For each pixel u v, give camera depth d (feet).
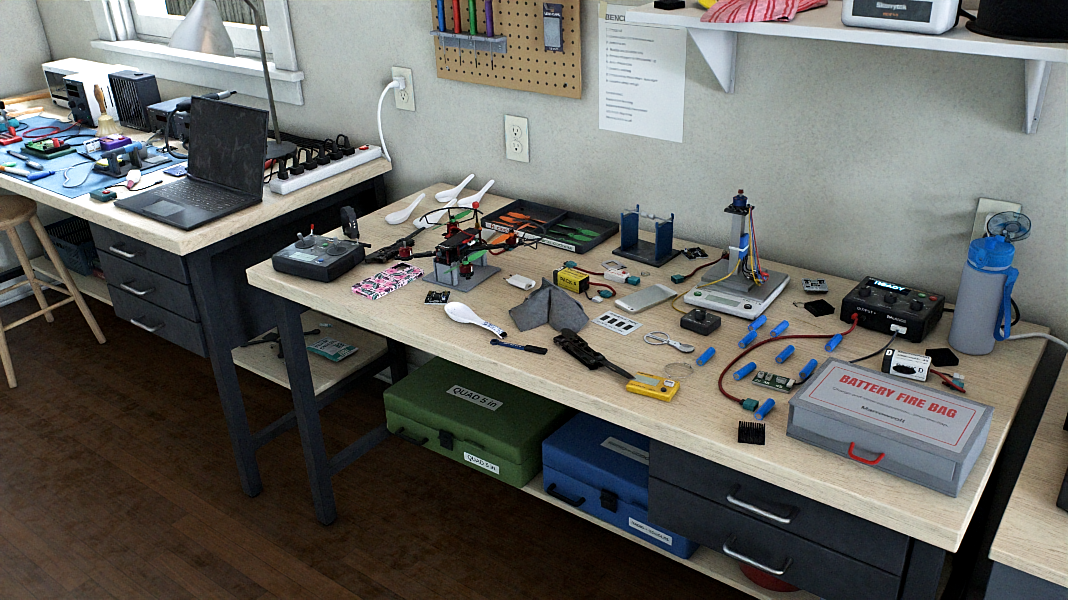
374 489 8.034
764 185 6.064
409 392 7.563
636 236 6.486
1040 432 4.580
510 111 7.154
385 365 8.980
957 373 4.818
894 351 4.887
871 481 4.095
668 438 4.582
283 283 6.208
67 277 10.165
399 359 9.107
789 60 5.609
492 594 6.863
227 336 7.273
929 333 5.253
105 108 9.459
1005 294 4.802
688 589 6.829
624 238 6.368
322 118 8.612
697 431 4.489
